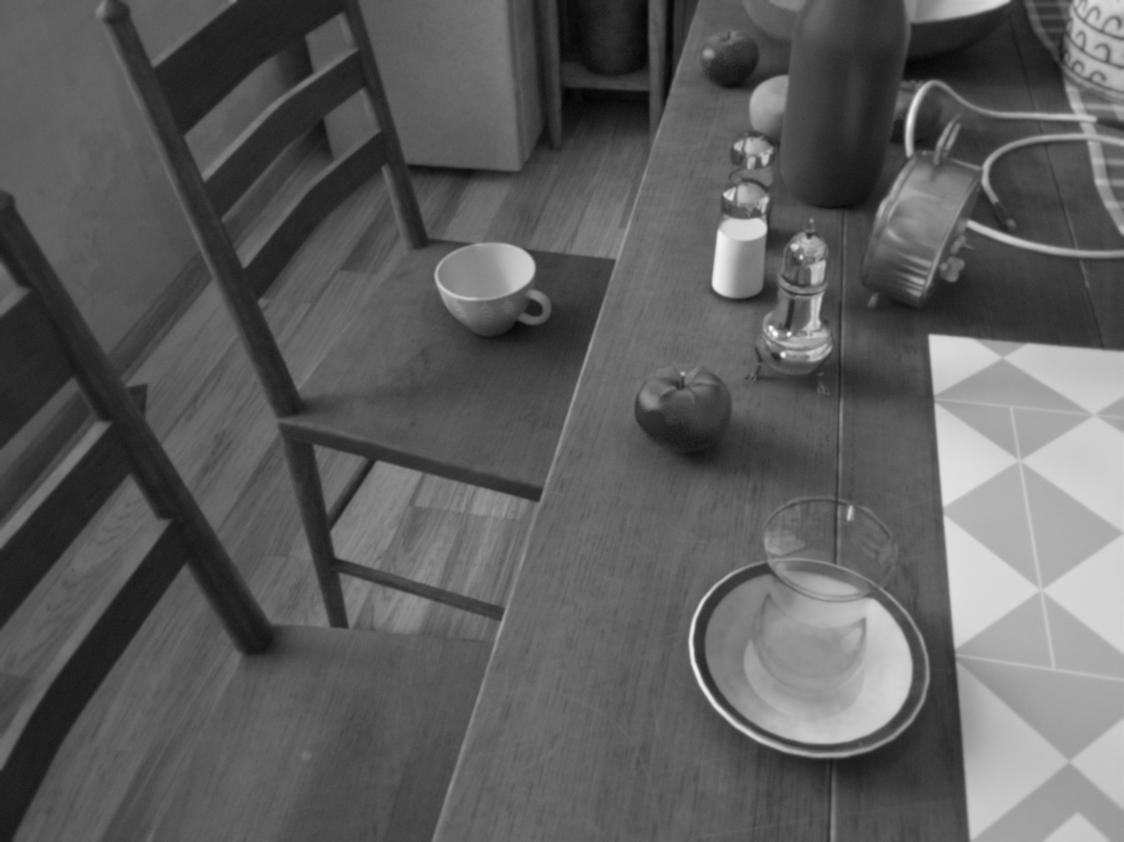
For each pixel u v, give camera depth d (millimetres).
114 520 1612
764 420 618
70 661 663
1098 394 617
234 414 1791
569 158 2441
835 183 770
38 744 639
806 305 598
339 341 1194
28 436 1668
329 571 1300
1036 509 550
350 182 1189
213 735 810
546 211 2260
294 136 1086
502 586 1472
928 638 494
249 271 1018
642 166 2392
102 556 1555
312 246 2200
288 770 783
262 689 840
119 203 1831
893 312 693
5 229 593
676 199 820
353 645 868
